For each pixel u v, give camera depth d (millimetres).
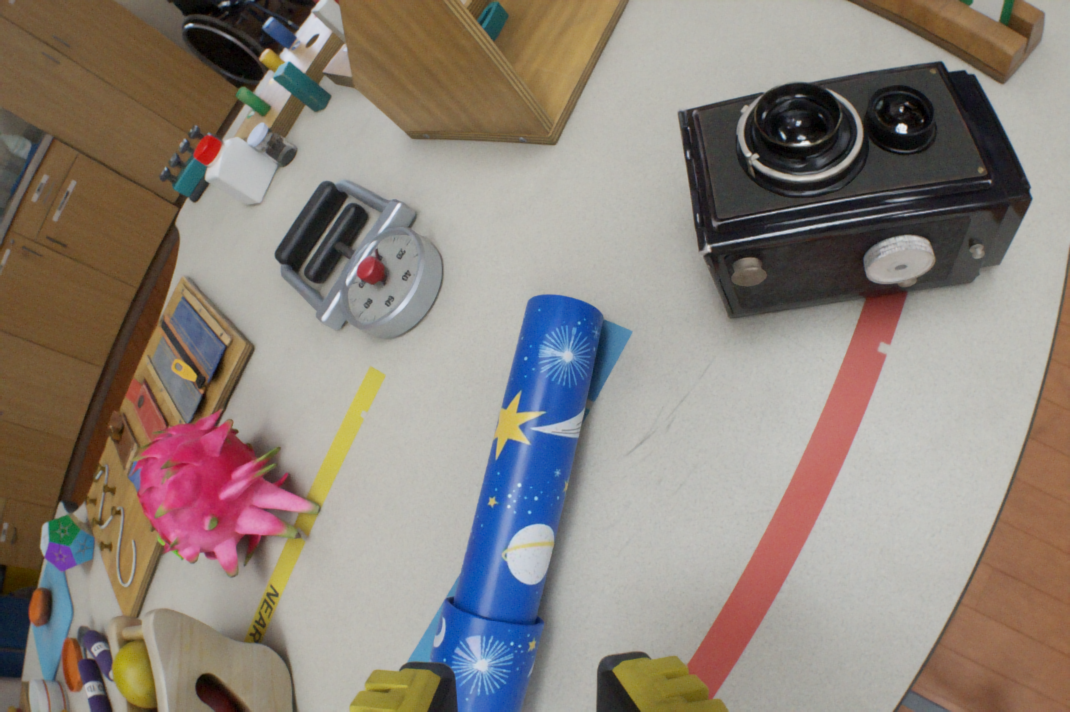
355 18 288
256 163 534
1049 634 552
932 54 240
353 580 332
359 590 327
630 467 268
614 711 107
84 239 2087
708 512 242
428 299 361
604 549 261
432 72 324
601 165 335
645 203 311
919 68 170
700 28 331
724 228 200
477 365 334
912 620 180
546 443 254
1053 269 183
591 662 245
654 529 252
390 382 366
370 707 99
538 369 263
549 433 255
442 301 365
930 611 177
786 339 248
